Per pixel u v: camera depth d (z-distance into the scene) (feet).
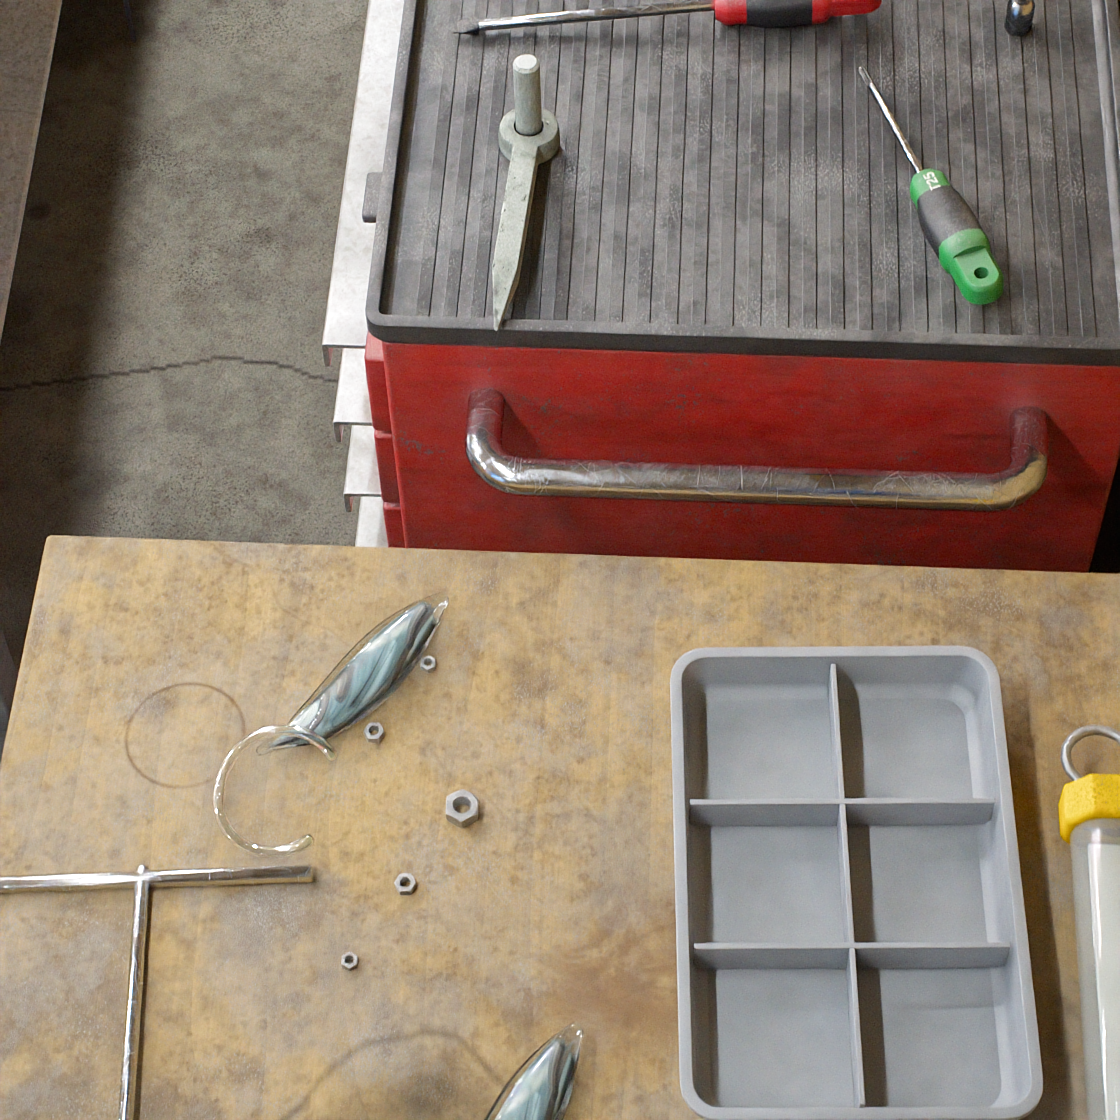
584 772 4.554
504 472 4.858
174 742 4.604
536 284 4.902
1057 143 5.086
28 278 9.035
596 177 5.053
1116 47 5.177
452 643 4.711
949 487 4.815
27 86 8.484
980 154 5.074
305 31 9.699
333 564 4.815
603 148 5.097
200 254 9.083
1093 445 5.004
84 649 4.719
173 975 4.347
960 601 4.743
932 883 4.410
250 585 4.792
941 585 4.763
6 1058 4.268
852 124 5.125
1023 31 5.238
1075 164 5.050
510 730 4.605
